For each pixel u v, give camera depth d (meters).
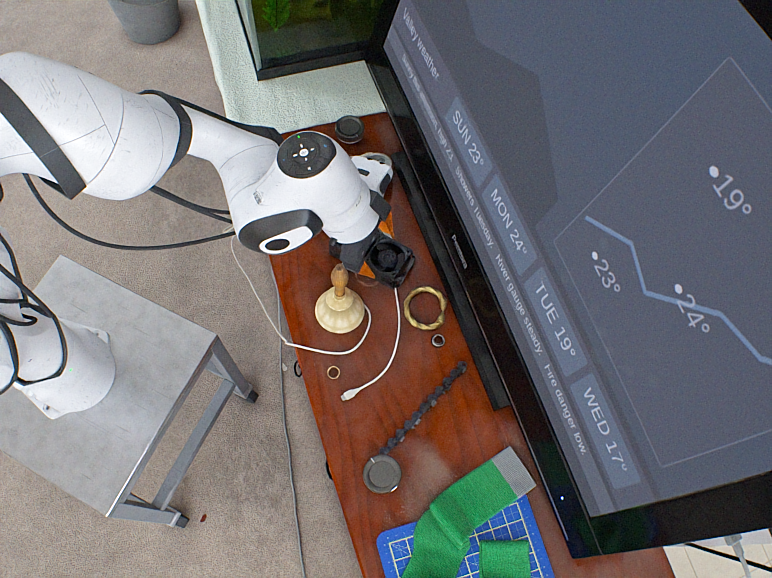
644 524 0.646
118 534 1.307
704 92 0.499
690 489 0.583
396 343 0.927
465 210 0.913
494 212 0.842
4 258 0.702
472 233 0.905
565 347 0.744
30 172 0.480
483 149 0.840
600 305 0.673
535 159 0.737
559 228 0.718
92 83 0.477
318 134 0.671
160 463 1.387
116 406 0.986
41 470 0.928
